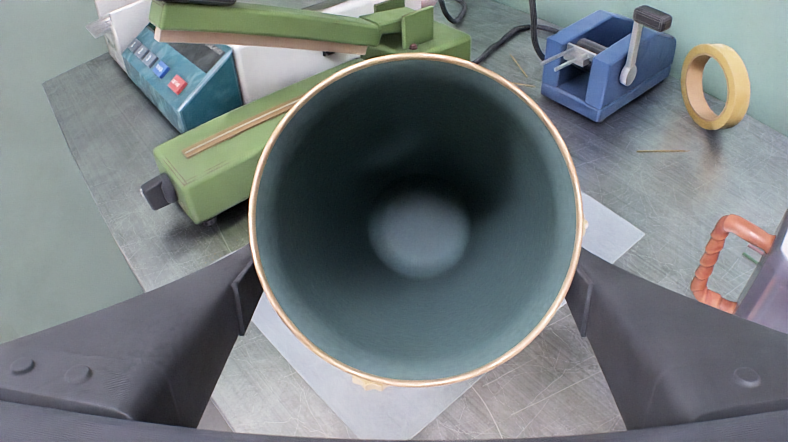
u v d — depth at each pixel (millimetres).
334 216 188
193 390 89
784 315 268
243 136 465
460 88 129
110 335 85
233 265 121
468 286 193
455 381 118
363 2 610
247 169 453
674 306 95
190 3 366
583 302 113
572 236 120
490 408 330
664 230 438
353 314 153
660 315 92
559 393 335
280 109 490
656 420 75
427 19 520
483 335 133
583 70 558
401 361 127
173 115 549
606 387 335
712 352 77
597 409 324
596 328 107
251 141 458
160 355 81
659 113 573
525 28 730
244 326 117
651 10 463
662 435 54
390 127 168
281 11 423
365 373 120
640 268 408
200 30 381
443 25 567
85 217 933
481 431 319
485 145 163
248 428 324
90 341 82
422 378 120
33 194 833
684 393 70
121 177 517
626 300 99
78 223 928
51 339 82
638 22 473
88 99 649
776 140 538
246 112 494
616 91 539
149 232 456
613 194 473
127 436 55
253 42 429
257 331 379
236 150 450
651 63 568
